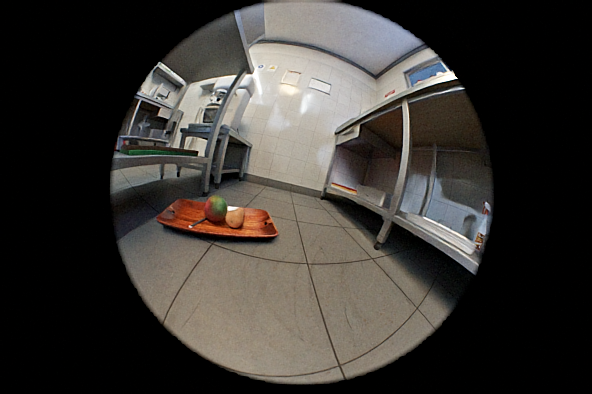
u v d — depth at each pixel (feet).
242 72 1.101
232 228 1.083
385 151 2.754
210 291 0.340
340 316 0.397
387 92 2.985
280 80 3.185
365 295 0.571
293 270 0.823
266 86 3.177
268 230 1.225
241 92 1.940
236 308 0.325
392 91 2.629
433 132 1.043
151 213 0.435
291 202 2.937
